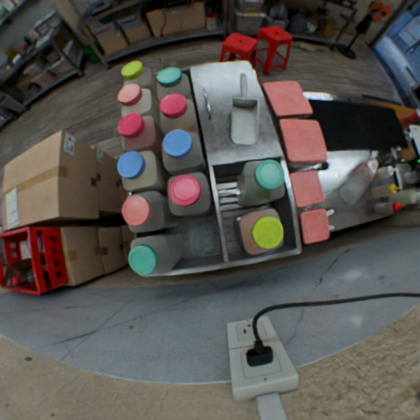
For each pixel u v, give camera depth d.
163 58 1.651
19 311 0.381
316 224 0.529
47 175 0.627
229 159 0.490
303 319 0.297
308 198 0.536
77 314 0.433
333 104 0.688
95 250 0.922
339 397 0.101
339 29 1.527
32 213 0.625
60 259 0.664
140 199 0.380
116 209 1.152
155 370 0.219
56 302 0.520
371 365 0.120
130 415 0.123
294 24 1.254
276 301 0.412
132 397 0.157
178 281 0.765
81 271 0.760
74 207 0.720
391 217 0.764
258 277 0.632
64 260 0.691
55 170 0.624
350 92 1.478
